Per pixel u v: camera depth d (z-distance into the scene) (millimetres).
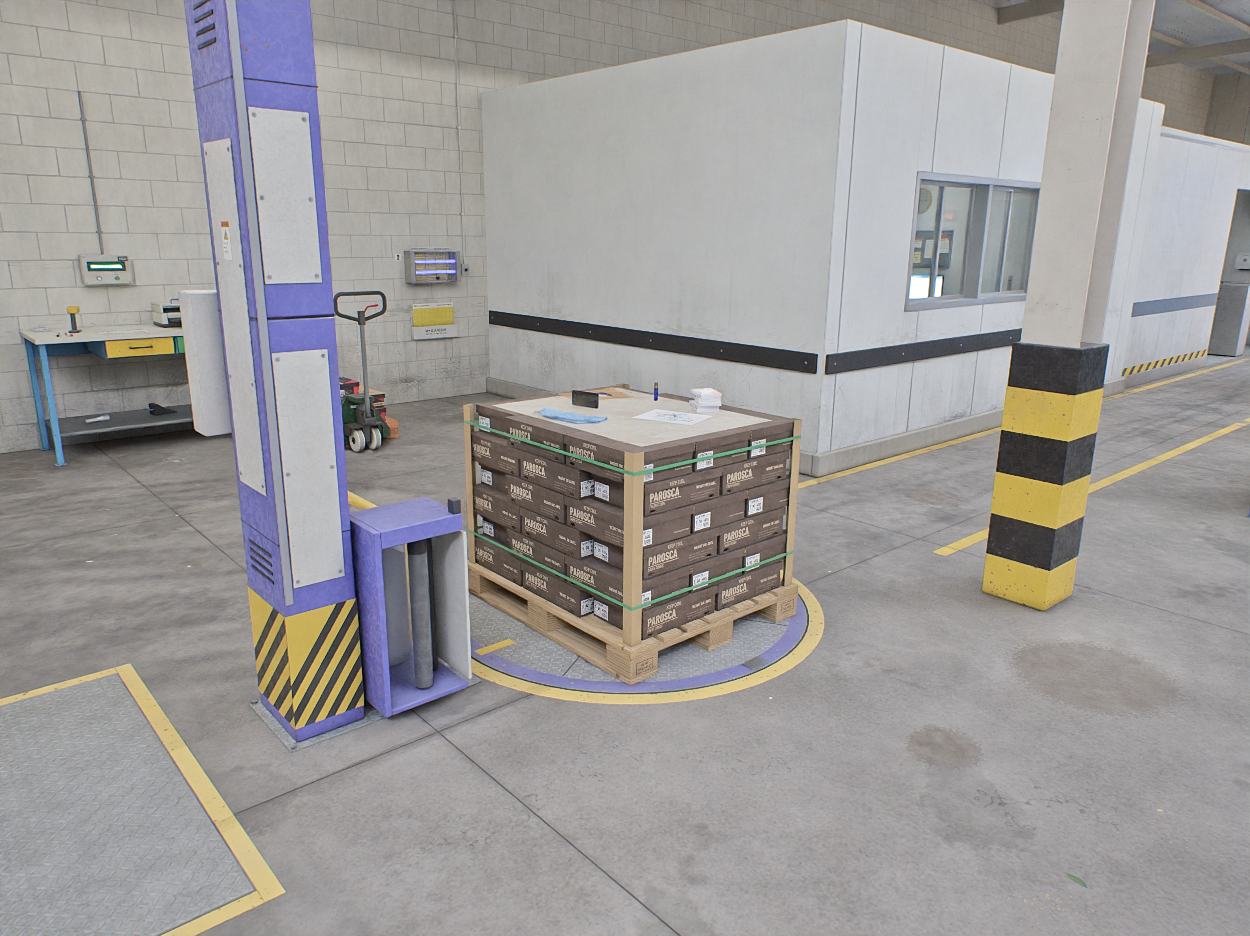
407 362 8606
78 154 6518
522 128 8148
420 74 8113
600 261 7618
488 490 3956
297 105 2507
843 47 5524
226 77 2405
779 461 3683
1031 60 15306
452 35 8242
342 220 7904
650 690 3267
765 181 6147
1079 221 3644
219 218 2627
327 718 2962
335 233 7886
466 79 8422
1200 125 21089
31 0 6166
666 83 6701
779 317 6246
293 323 2622
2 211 6291
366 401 6606
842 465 6316
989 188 7001
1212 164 10320
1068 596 4167
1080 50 3540
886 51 5787
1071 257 3690
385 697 2944
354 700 3016
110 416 6813
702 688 3293
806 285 6027
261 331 2559
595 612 3543
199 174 7071
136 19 6589
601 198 7476
